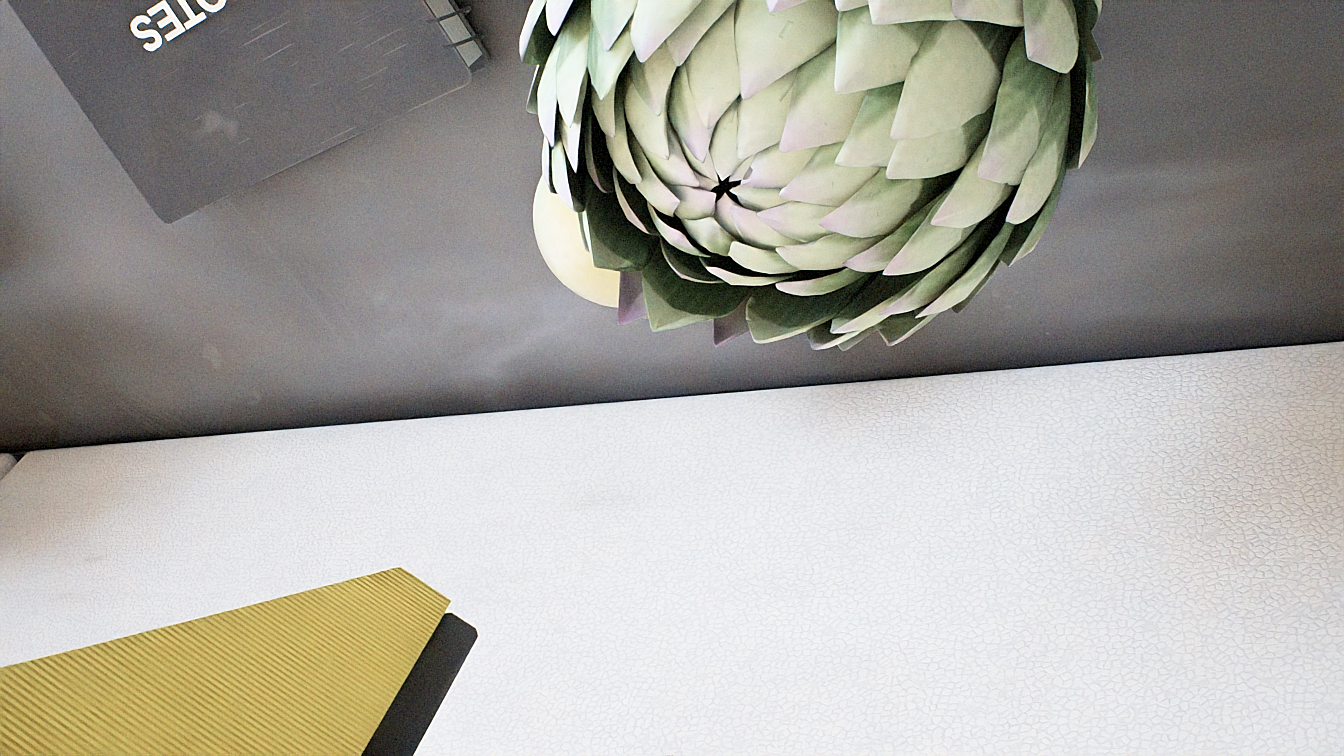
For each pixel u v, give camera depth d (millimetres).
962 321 434
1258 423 365
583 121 302
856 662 353
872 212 273
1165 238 392
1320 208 369
